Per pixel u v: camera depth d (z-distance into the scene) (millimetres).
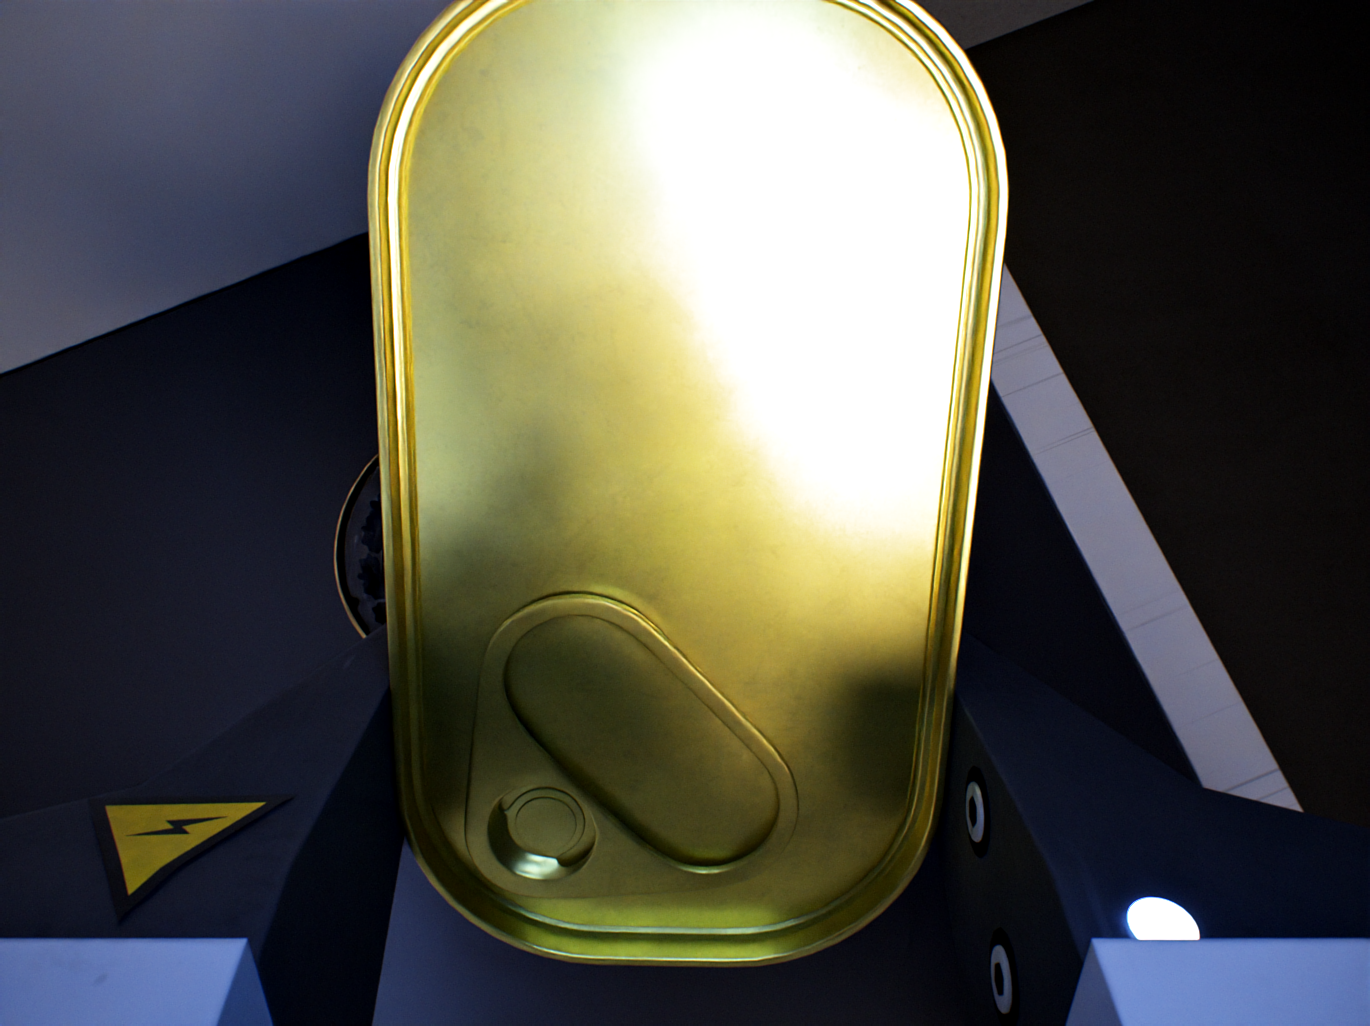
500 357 110
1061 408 493
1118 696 454
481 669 118
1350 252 1285
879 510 115
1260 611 1181
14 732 486
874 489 114
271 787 100
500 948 445
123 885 86
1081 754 106
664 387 111
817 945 126
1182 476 1228
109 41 392
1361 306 1266
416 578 117
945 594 118
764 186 106
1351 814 1118
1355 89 1343
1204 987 77
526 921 129
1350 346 1254
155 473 515
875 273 108
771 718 122
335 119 466
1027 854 94
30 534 511
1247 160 1328
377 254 104
